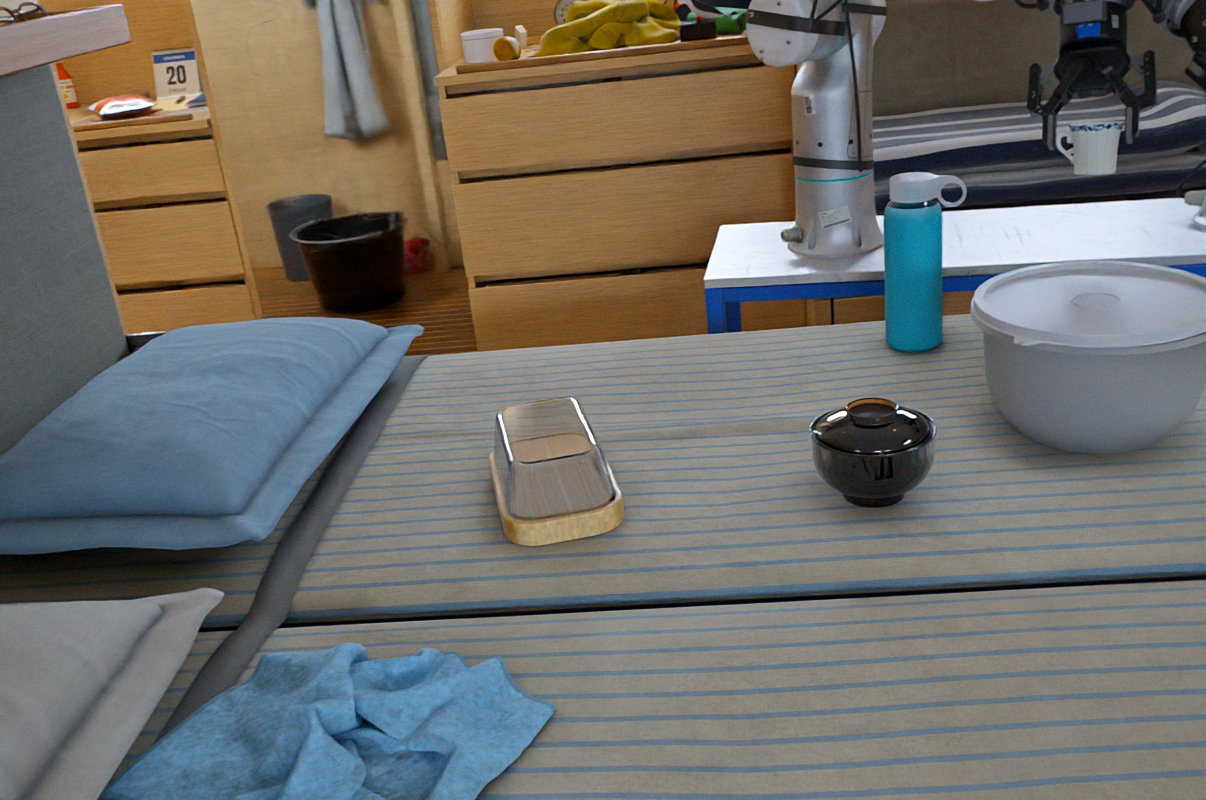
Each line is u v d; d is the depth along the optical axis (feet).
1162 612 3.087
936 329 4.883
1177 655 2.912
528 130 8.890
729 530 3.729
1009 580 3.405
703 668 3.090
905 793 2.610
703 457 4.246
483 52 9.247
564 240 9.195
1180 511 3.542
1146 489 3.675
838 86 5.967
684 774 2.736
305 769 2.703
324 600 3.660
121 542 3.745
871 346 5.045
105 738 2.797
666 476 4.125
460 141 8.961
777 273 6.085
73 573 3.943
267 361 4.558
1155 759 2.595
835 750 2.765
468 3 10.326
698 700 2.978
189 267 10.040
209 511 3.811
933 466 3.963
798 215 6.364
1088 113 8.735
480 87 8.938
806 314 9.347
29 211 5.210
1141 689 2.811
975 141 8.168
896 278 4.816
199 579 3.822
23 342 5.093
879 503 3.735
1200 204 6.126
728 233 6.900
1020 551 3.464
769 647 3.142
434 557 3.778
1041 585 3.389
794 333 5.327
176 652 3.133
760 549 3.615
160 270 10.070
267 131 9.532
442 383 5.188
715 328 6.224
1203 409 4.138
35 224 5.249
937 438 4.161
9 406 4.960
